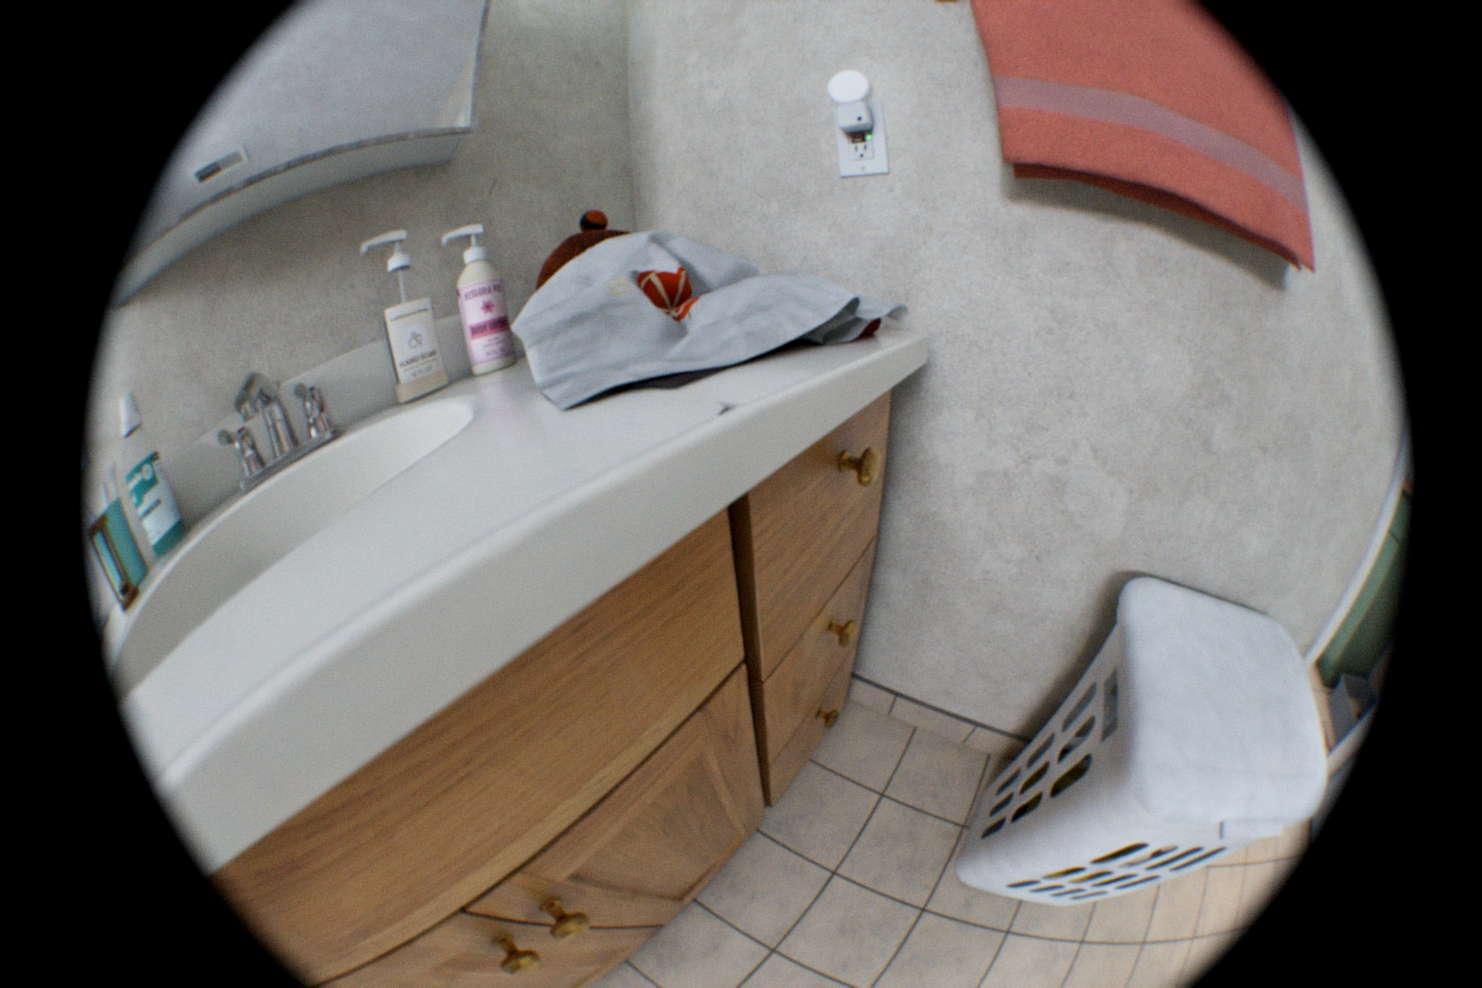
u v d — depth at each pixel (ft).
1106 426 1.080
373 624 0.179
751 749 1.132
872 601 2.255
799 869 1.621
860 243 1.406
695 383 0.650
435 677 0.222
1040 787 1.058
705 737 0.838
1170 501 0.954
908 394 1.603
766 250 1.680
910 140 1.036
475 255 1.167
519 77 1.002
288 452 0.695
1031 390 1.246
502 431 0.524
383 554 0.243
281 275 0.575
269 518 0.587
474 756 0.342
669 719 0.690
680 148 1.618
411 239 1.061
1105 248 0.797
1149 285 0.735
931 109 0.904
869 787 2.094
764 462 0.547
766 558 0.844
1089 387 1.076
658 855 0.824
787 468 0.819
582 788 0.517
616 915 0.706
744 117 1.340
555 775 0.463
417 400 1.122
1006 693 1.863
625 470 0.360
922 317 1.408
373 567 0.226
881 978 0.825
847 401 0.744
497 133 1.121
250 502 0.514
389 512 0.314
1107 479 1.146
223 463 0.506
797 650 1.189
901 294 1.415
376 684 0.176
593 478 0.346
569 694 0.469
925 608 2.025
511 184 1.336
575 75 1.226
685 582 0.631
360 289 0.950
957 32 0.597
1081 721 1.018
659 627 0.603
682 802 0.846
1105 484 1.159
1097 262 0.846
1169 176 0.366
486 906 0.321
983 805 1.657
